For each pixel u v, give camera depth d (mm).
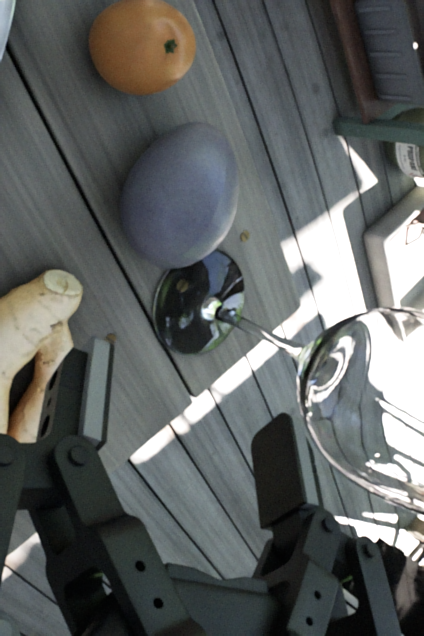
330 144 1487
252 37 1222
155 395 348
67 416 138
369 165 1614
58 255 279
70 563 119
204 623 115
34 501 125
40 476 122
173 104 290
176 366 353
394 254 1742
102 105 266
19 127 245
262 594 131
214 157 256
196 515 1645
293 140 1402
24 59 235
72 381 146
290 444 180
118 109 272
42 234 270
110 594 120
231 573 1871
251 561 1920
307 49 1331
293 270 1553
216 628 116
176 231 253
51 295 256
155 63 227
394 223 1665
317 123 1434
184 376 358
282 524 169
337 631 153
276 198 1430
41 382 277
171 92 287
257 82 1275
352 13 1213
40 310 252
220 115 310
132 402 339
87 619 115
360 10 1188
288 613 125
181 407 365
